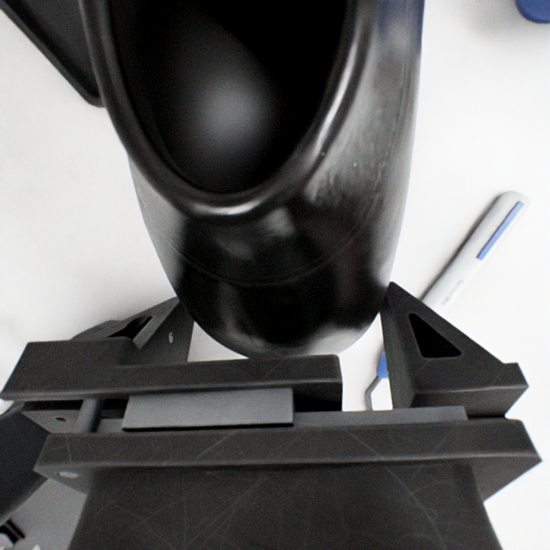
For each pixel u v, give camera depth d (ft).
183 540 0.223
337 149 0.195
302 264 0.266
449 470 0.232
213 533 0.224
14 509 0.755
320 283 0.287
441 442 0.233
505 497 0.871
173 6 0.341
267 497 0.234
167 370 0.295
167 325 0.410
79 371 0.304
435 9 0.696
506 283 0.774
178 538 0.224
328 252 0.264
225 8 0.379
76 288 0.958
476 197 0.751
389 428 0.243
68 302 0.971
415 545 0.208
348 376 0.877
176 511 0.235
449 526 0.212
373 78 0.200
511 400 0.351
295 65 0.367
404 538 0.211
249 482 0.242
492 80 0.703
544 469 0.841
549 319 0.773
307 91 0.365
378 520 0.218
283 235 0.232
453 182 0.753
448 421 0.241
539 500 0.858
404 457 0.229
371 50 0.177
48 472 0.264
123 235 0.904
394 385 0.426
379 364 0.823
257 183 0.193
